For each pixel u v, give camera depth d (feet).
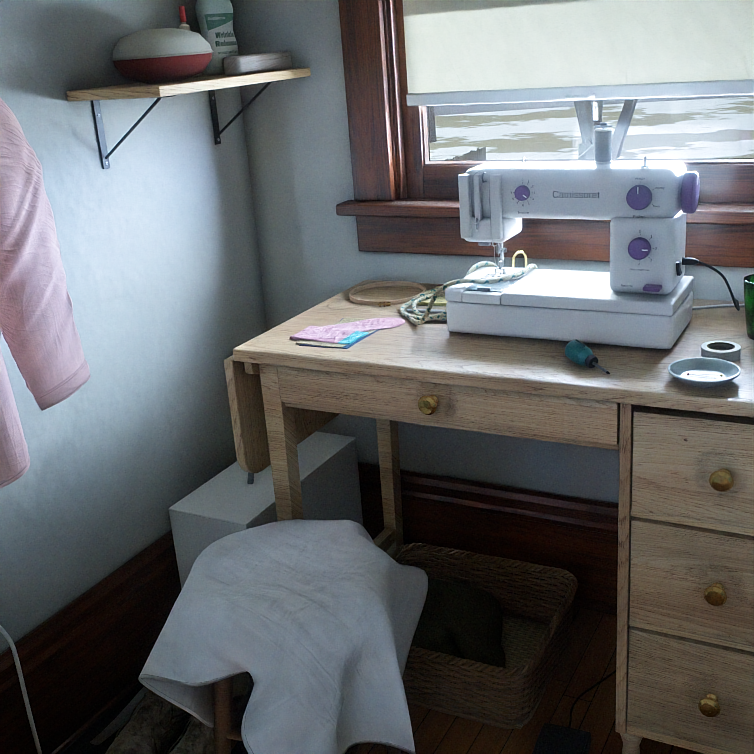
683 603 5.035
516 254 6.038
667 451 4.794
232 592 4.907
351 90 6.756
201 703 5.207
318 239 7.370
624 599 5.199
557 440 5.122
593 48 6.001
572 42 6.048
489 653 6.606
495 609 6.889
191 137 6.812
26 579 5.853
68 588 6.174
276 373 5.821
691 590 4.988
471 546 7.584
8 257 4.263
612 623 7.056
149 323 6.611
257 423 6.110
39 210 4.385
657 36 5.806
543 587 6.987
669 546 4.963
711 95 5.758
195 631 4.708
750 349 5.105
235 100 7.217
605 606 7.177
